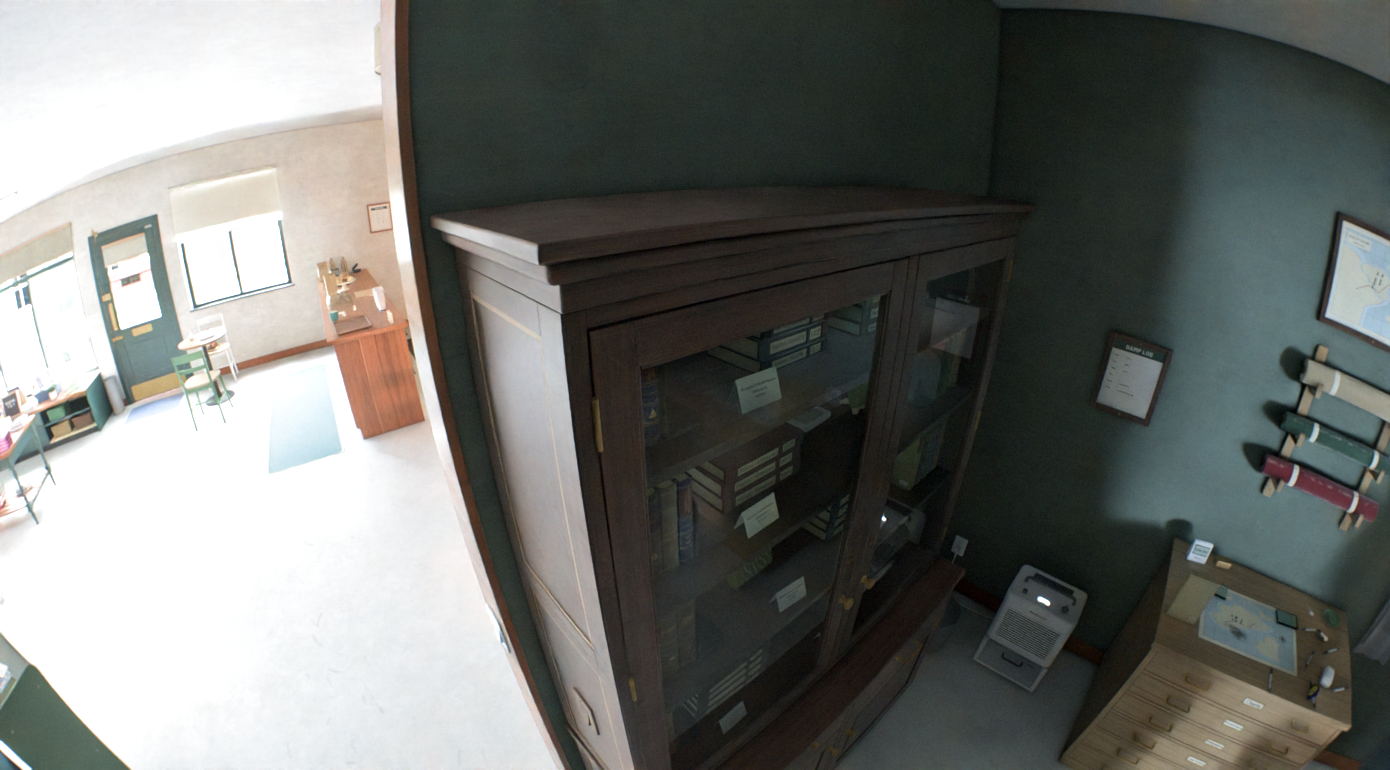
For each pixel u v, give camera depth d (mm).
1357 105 663
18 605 1039
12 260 2138
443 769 1540
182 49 1177
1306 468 1118
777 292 628
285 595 2206
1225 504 1412
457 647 2129
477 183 667
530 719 1828
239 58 1612
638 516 582
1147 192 1451
